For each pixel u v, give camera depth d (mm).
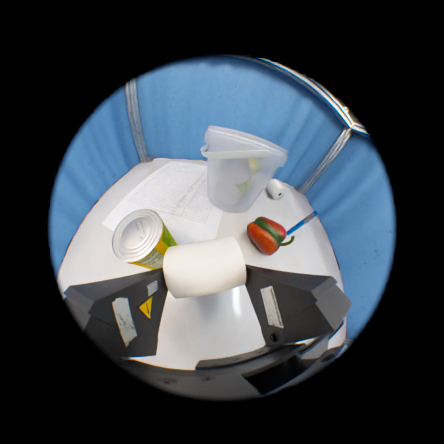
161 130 279
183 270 76
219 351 88
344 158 188
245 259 199
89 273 88
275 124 244
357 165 134
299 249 243
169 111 206
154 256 89
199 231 215
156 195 251
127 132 199
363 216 146
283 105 162
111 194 219
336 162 241
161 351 67
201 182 320
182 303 130
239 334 112
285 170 440
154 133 286
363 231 147
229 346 96
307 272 203
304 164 376
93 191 162
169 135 306
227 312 135
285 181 504
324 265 227
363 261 129
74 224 101
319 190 387
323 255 252
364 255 131
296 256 226
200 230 216
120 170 263
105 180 204
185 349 81
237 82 116
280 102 155
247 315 135
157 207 228
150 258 85
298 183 486
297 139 272
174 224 211
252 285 76
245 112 223
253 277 76
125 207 205
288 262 212
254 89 132
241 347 96
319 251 258
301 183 481
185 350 80
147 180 286
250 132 301
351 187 191
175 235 197
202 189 298
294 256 225
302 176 438
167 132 292
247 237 230
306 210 393
